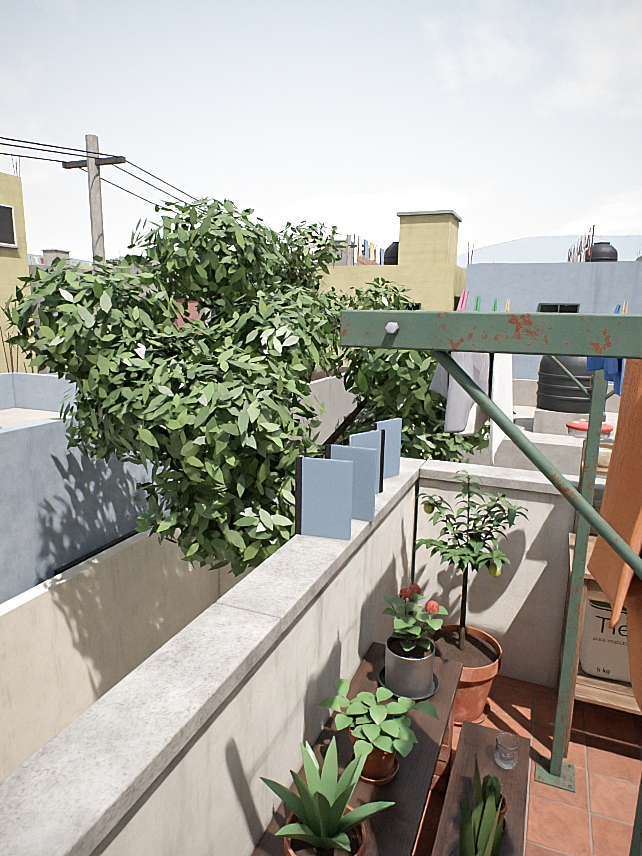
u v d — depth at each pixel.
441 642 2.560
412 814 1.495
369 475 1.988
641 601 0.819
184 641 1.275
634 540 0.712
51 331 3.292
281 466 3.237
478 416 1.520
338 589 1.832
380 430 2.286
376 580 2.266
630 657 0.820
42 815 0.833
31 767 0.919
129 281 3.817
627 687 2.276
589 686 2.284
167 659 1.209
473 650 2.501
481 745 2.063
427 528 2.795
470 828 1.283
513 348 0.544
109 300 3.317
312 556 1.728
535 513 2.586
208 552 3.414
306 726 1.672
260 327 3.893
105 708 1.058
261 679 1.355
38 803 0.853
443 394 0.974
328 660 1.803
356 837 1.286
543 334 0.532
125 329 3.489
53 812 0.838
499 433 1.700
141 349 3.427
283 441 3.776
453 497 2.717
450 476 2.684
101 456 4.585
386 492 2.354
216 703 1.124
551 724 2.460
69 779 0.897
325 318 5.466
